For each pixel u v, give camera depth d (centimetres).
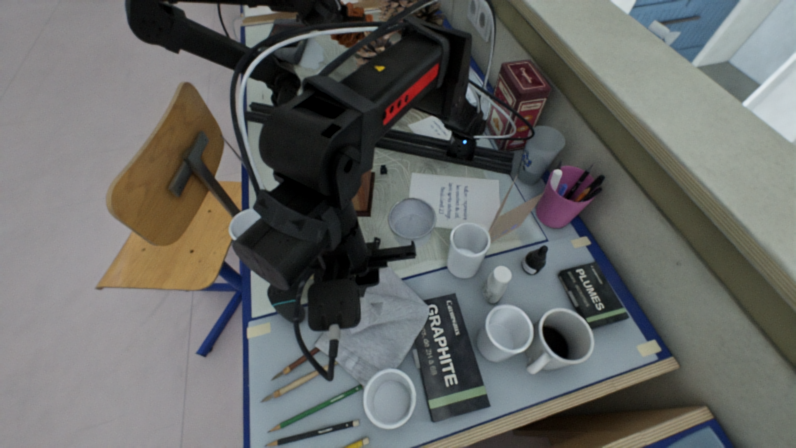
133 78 221.0
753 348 45.5
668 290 56.6
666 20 682.6
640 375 56.3
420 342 56.7
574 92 68.4
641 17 658.5
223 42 65.5
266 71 73.4
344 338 57.8
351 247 35.4
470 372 54.2
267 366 56.1
